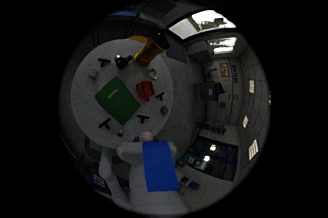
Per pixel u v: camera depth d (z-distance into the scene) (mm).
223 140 2135
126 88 266
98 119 186
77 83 79
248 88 1023
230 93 2384
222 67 2181
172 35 1020
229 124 2837
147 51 192
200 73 2822
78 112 101
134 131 326
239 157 758
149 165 53
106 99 204
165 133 1278
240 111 2015
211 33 571
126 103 275
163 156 65
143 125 365
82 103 119
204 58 1828
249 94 995
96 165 273
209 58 1740
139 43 256
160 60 393
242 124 1512
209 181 783
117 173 529
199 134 3309
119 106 252
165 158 64
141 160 63
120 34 370
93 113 167
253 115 689
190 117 2098
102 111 201
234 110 2391
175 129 1519
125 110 275
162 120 469
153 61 356
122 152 58
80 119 109
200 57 1779
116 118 245
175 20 444
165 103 473
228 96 2544
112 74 211
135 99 306
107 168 142
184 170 1639
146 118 362
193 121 2390
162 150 71
